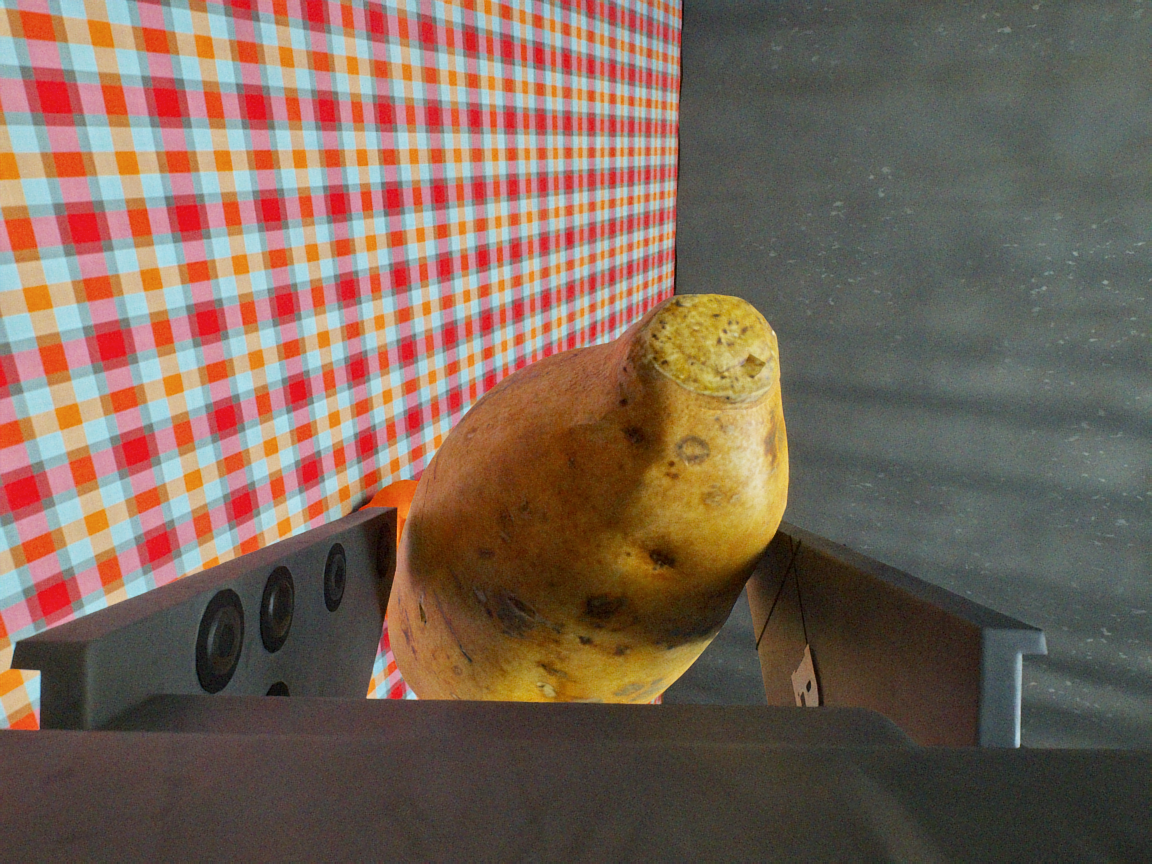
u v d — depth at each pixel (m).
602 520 0.091
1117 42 0.659
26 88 0.259
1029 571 0.828
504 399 0.104
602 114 0.663
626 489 0.089
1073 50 0.674
